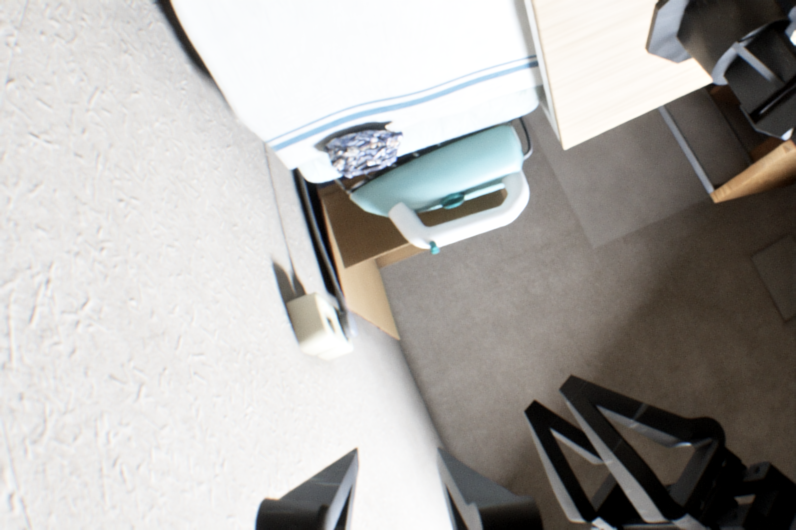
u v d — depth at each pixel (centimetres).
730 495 19.5
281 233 62.6
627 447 19.5
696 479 18.9
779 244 234.4
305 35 39.7
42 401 10.4
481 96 64.0
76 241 16.2
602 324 199.0
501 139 75.2
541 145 226.3
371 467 57.2
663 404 190.5
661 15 52.8
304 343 51.1
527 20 54.4
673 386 194.5
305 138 52.8
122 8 25.7
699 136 249.5
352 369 75.1
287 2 35.3
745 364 205.1
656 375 195.0
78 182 17.5
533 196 215.2
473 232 73.4
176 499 16.3
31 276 12.1
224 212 41.3
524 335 190.1
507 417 175.5
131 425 15.7
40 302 12.2
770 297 221.4
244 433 27.6
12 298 10.5
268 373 37.7
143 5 29.9
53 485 9.0
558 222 212.9
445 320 185.3
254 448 28.0
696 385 196.7
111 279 18.6
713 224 230.2
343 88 49.1
